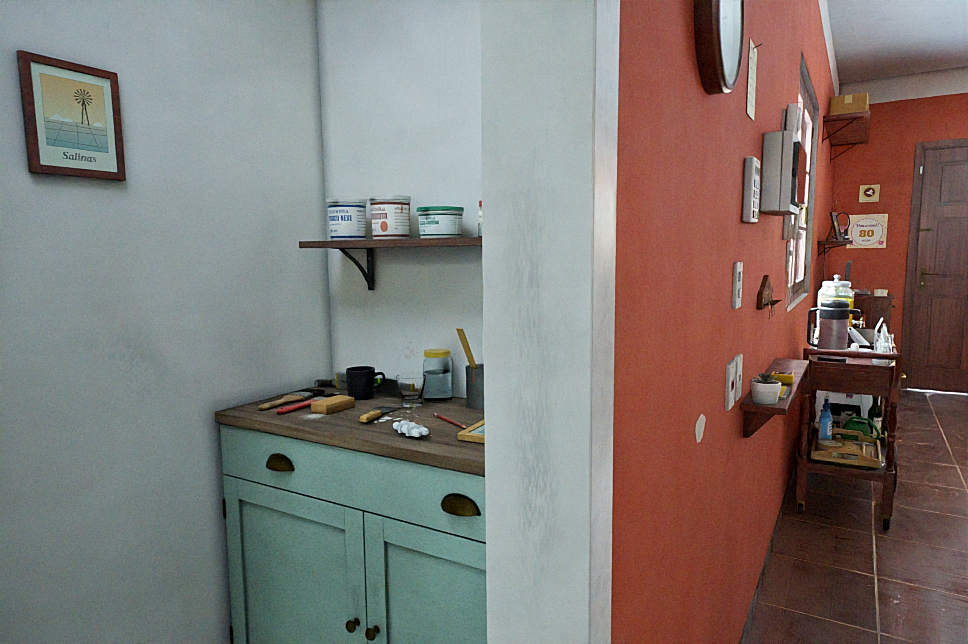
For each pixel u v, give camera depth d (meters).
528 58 0.722
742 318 1.722
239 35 1.805
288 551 1.701
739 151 1.539
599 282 0.735
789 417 3.177
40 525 1.431
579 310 0.724
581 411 0.737
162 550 1.685
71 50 1.434
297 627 1.715
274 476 1.683
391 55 1.915
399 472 1.454
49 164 1.396
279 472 1.671
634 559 0.949
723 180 1.388
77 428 1.485
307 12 2.016
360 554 1.548
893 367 2.769
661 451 1.054
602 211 0.731
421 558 1.460
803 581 2.451
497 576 0.825
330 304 2.163
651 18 0.879
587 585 0.758
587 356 0.725
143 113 1.580
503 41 0.736
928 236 5.479
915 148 5.450
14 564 1.392
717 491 1.528
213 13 1.732
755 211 1.643
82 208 1.469
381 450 1.464
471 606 1.400
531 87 0.724
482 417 1.677
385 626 1.531
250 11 1.833
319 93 2.075
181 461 1.718
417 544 1.450
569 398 0.743
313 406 1.742
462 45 1.785
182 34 1.658
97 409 1.521
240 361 1.863
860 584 2.429
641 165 0.878
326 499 1.589
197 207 1.718
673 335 1.083
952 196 5.370
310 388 1.992
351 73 2.002
